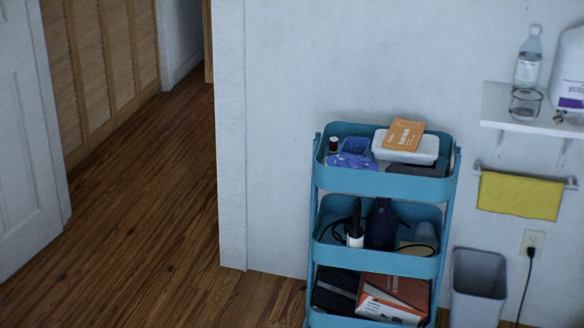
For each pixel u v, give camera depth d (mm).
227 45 2407
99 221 3151
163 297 2712
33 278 2800
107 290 2743
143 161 3628
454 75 2248
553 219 2311
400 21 2216
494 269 2500
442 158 2267
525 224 2422
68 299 2694
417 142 2134
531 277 2513
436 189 2015
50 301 2683
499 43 2161
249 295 2729
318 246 2198
